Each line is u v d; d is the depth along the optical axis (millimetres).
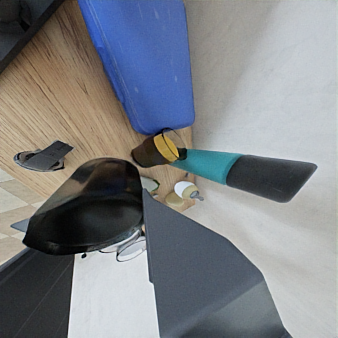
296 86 143
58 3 120
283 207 230
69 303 54
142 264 805
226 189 342
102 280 743
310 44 122
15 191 744
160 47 134
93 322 575
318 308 280
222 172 146
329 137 141
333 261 204
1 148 145
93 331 548
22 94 135
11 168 157
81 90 160
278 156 194
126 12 108
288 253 273
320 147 151
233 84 197
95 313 604
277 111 168
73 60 144
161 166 309
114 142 215
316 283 252
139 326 545
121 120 205
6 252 874
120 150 229
